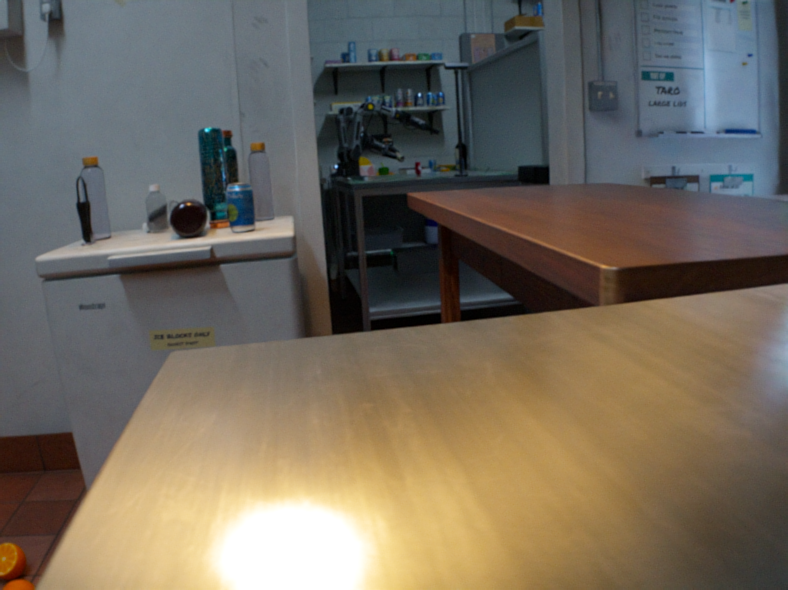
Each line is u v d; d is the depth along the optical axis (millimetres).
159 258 1312
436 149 5138
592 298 504
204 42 1773
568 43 1956
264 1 1777
